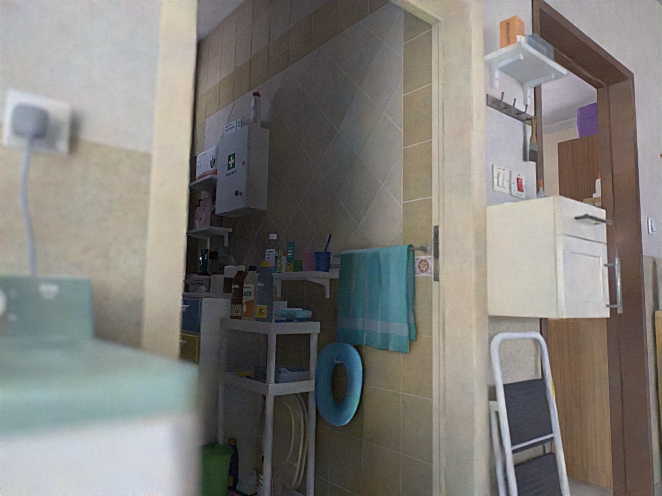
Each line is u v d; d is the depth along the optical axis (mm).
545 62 1580
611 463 2385
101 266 803
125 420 360
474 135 1508
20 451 317
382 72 1948
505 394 1464
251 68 2826
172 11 908
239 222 2780
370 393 1845
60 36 789
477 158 1509
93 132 810
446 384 1496
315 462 2064
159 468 372
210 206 2920
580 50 2145
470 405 1424
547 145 4988
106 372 371
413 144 1785
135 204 845
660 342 2346
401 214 1800
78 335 681
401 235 1791
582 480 2482
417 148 1766
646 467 2210
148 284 844
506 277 1452
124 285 824
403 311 1667
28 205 744
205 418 2226
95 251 799
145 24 880
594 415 2464
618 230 2387
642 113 2495
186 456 389
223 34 3173
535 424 1532
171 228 877
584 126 3392
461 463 1430
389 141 1883
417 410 1663
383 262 1761
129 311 826
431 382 1627
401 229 1794
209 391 2247
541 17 1905
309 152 2296
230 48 3071
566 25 1979
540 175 1751
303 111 2366
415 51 1816
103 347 545
